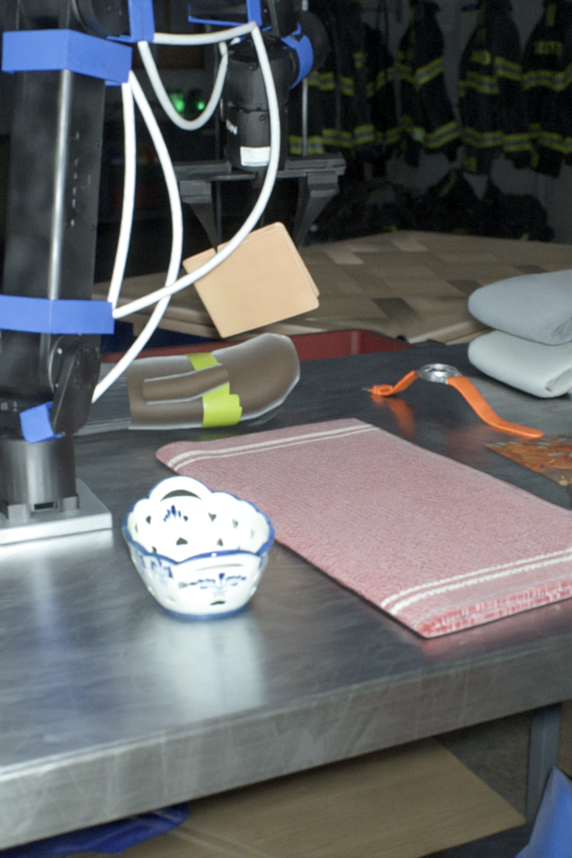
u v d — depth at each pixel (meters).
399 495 0.942
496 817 1.890
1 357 0.888
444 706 0.701
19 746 0.609
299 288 1.221
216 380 1.098
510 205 6.475
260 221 6.312
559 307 1.240
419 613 0.737
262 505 0.922
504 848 1.679
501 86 6.040
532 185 7.391
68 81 0.853
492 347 1.341
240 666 0.691
